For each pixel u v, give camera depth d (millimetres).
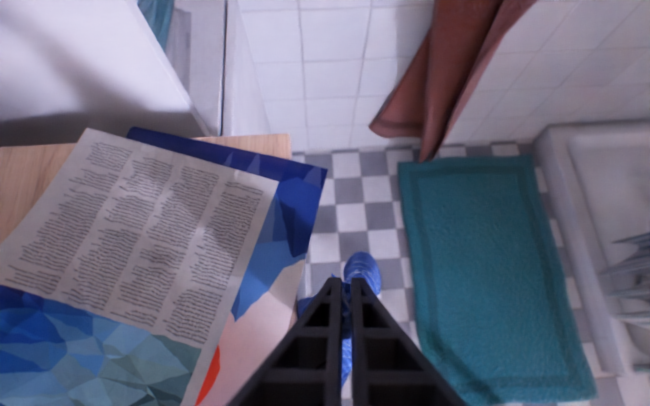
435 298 1105
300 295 706
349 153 1287
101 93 378
